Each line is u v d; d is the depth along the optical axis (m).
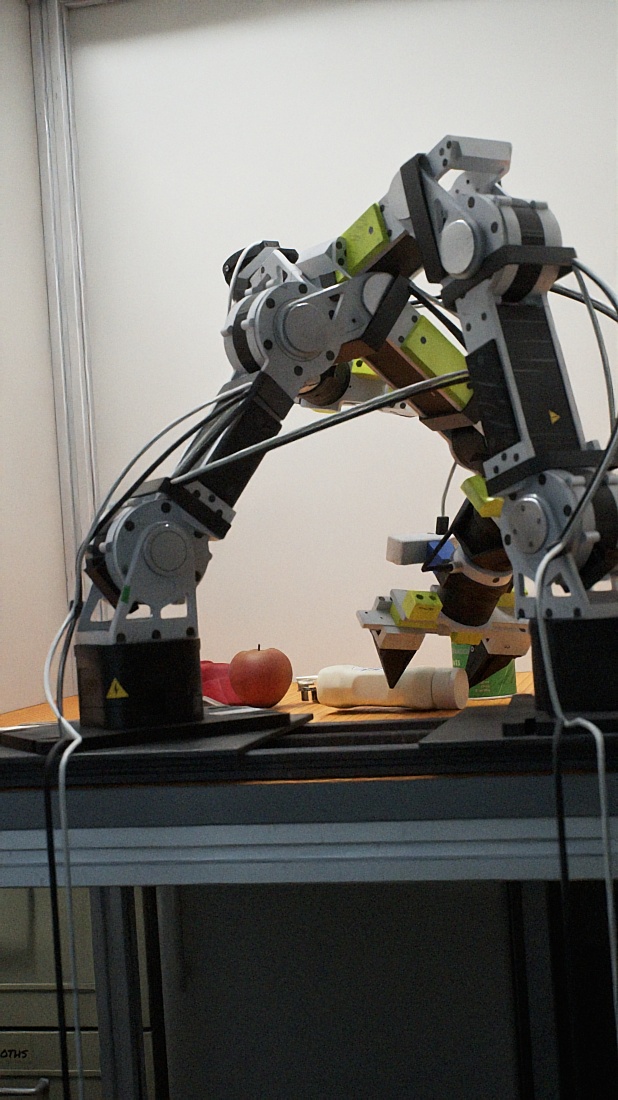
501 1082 2.123
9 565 1.891
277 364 1.307
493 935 2.124
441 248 1.233
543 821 1.091
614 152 1.917
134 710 1.219
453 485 1.968
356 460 1.998
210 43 2.040
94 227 2.082
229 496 1.274
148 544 1.230
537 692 1.151
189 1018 2.216
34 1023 2.273
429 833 1.110
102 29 2.076
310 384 1.363
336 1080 2.171
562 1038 2.684
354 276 1.348
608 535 1.158
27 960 2.274
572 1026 1.015
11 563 1.897
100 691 1.225
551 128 1.935
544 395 1.208
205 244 2.044
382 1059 2.157
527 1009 2.293
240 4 2.030
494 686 1.630
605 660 1.136
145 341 2.066
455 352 1.395
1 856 1.201
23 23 2.040
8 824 1.178
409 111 1.978
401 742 1.204
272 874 1.138
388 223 1.304
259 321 1.300
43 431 2.015
